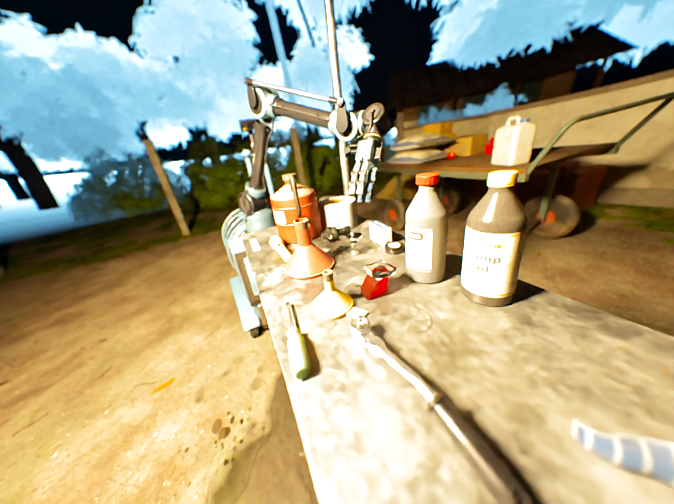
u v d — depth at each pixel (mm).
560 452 268
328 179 5732
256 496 859
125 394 1317
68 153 9098
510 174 386
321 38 14999
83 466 1054
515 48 9988
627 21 10720
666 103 1551
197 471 952
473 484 251
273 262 778
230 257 1539
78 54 10488
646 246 1896
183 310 1949
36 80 8934
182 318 1851
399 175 2622
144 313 1996
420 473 261
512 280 437
